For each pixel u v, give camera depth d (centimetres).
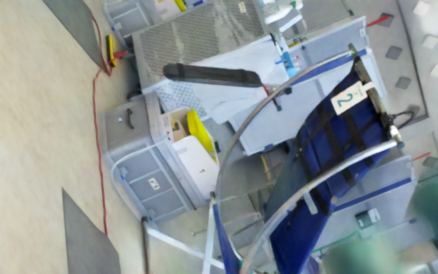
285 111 928.5
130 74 531.9
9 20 344.1
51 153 328.7
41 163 313.6
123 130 404.2
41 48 371.2
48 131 335.8
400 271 13.8
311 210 332.1
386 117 329.0
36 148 314.8
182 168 409.4
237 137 390.2
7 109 302.1
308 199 328.1
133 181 408.3
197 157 407.5
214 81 371.7
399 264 13.9
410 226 1077.8
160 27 514.9
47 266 280.1
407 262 14.0
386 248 13.9
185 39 497.8
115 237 365.3
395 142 320.1
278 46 494.7
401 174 1003.6
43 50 372.9
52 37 394.9
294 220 369.1
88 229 334.0
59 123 353.4
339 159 347.9
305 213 360.8
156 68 489.6
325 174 325.0
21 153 298.2
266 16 492.5
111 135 404.7
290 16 502.9
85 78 422.8
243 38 478.5
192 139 399.7
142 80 486.7
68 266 297.5
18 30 350.2
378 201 1039.2
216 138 793.0
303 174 368.7
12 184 279.3
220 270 559.4
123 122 408.8
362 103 352.9
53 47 389.9
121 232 376.8
